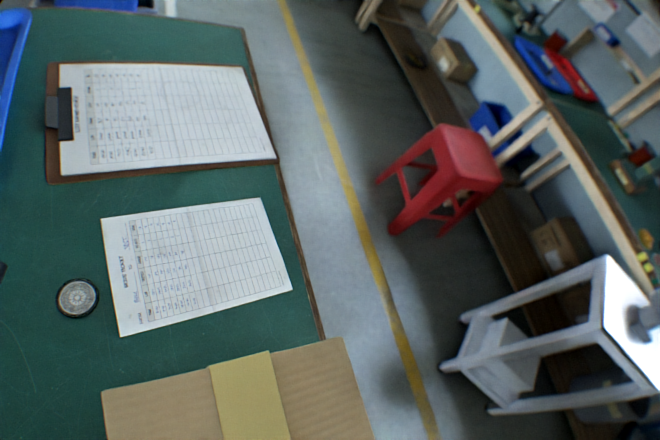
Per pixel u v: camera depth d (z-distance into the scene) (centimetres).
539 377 156.3
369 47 236.8
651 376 80.8
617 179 120.3
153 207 43.3
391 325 136.7
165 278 39.8
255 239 47.1
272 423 24.9
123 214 41.2
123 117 47.0
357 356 124.6
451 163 129.9
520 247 177.2
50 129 41.6
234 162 51.4
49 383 29.9
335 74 203.5
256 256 45.9
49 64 45.8
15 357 29.4
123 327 35.4
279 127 163.4
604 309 84.5
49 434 27.8
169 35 59.1
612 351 83.1
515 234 180.7
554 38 160.6
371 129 192.1
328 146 171.1
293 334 43.0
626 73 156.1
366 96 205.6
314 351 29.2
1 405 26.6
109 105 46.9
